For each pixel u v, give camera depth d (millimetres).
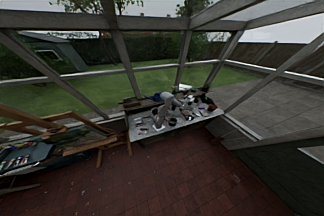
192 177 1307
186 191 1189
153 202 1113
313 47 596
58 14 470
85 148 1024
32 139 681
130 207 1082
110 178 1308
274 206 1076
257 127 2010
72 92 862
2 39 484
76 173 1361
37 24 475
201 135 1862
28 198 1153
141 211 1056
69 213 1050
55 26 499
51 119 657
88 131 843
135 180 1287
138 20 588
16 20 445
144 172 1362
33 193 1190
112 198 1145
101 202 1118
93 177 1320
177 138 1813
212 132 1848
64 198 1149
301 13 595
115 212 1052
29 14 443
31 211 1066
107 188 1221
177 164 1443
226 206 1080
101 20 536
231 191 1184
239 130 1246
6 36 482
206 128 1993
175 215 1030
